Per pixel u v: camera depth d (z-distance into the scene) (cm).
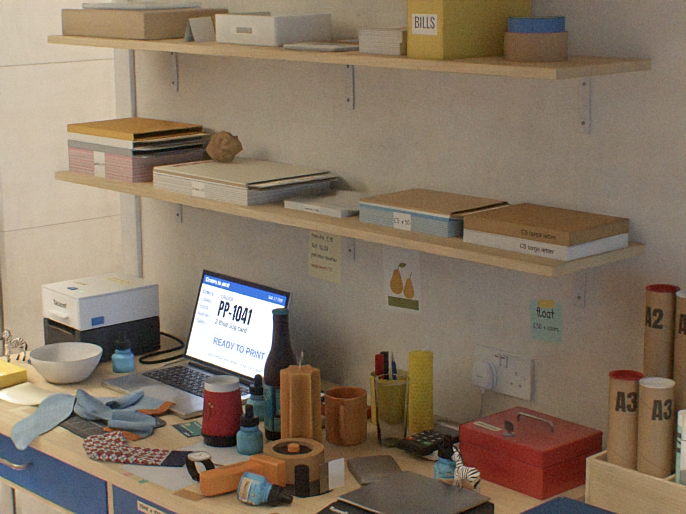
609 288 258.4
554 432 254.7
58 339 335.3
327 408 275.1
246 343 312.3
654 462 231.7
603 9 250.1
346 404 272.9
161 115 350.1
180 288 355.3
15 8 426.9
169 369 321.7
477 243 252.0
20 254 440.5
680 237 245.6
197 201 301.2
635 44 246.4
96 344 330.0
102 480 273.5
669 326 238.2
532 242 242.6
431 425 282.5
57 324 337.0
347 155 303.7
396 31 258.9
